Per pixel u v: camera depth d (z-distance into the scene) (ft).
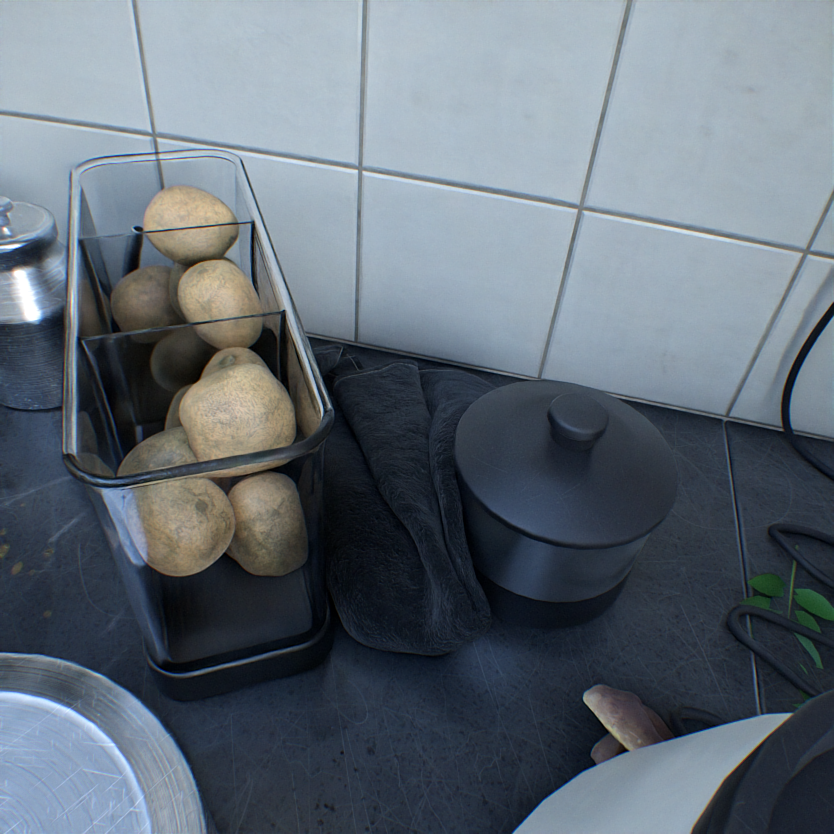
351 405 1.520
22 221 1.494
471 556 1.330
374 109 1.495
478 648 1.319
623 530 1.167
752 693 1.298
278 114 1.542
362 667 1.271
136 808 0.844
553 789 1.145
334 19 1.388
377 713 1.212
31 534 1.403
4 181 1.793
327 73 1.462
